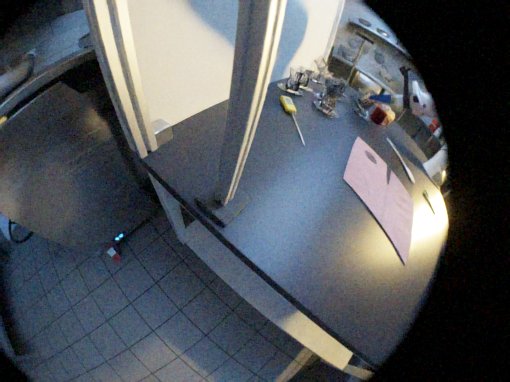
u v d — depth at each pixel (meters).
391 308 0.107
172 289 0.765
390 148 0.359
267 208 0.231
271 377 0.451
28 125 0.190
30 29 0.219
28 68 0.191
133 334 0.616
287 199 0.239
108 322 0.637
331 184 0.255
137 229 0.944
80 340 0.541
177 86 0.271
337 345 0.355
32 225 0.308
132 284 0.769
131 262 0.836
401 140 0.434
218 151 0.293
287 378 0.428
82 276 0.765
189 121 0.345
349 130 0.374
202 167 0.272
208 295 0.748
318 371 0.397
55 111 0.223
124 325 0.639
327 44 0.675
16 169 0.210
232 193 0.208
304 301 0.156
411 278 0.119
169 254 0.868
